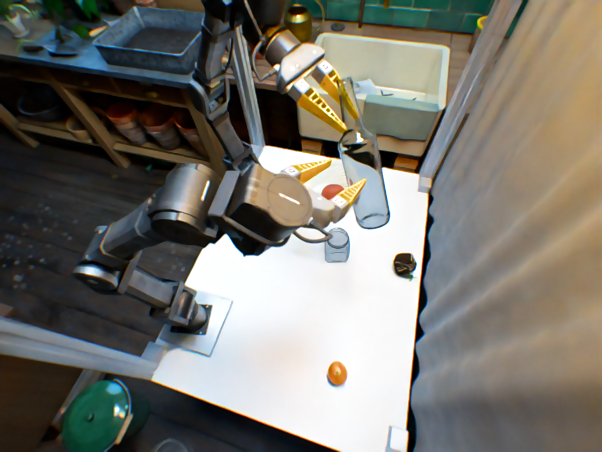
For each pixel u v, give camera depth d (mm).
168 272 1820
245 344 816
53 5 1548
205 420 1415
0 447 1029
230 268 935
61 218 2067
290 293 885
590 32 391
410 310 844
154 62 1364
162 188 317
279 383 764
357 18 1479
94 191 2180
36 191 2206
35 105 2322
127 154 2363
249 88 955
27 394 1081
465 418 470
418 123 1214
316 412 728
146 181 2207
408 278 892
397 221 996
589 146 345
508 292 416
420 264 914
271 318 850
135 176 2238
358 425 710
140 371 727
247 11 448
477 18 1338
